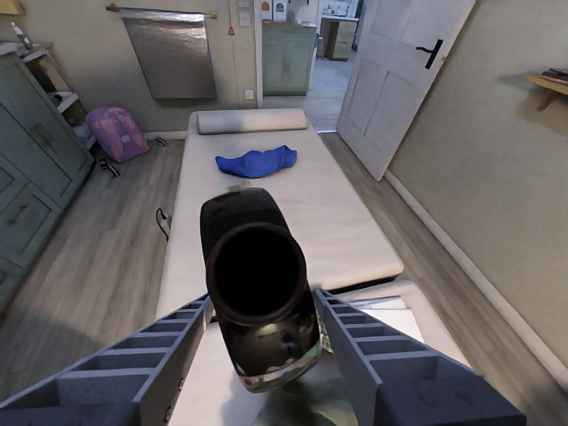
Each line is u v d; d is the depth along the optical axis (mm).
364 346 85
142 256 1278
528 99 996
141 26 1466
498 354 1074
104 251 1278
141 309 1078
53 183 1332
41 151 1276
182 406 373
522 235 1085
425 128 1562
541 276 1031
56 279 1141
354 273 584
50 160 1331
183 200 713
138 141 1882
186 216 667
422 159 1623
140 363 76
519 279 1120
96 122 1590
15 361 894
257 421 306
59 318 1018
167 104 1952
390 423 56
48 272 1163
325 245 637
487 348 1089
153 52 1586
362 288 571
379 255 629
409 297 547
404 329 484
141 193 1634
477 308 1232
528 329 1096
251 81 1977
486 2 1102
